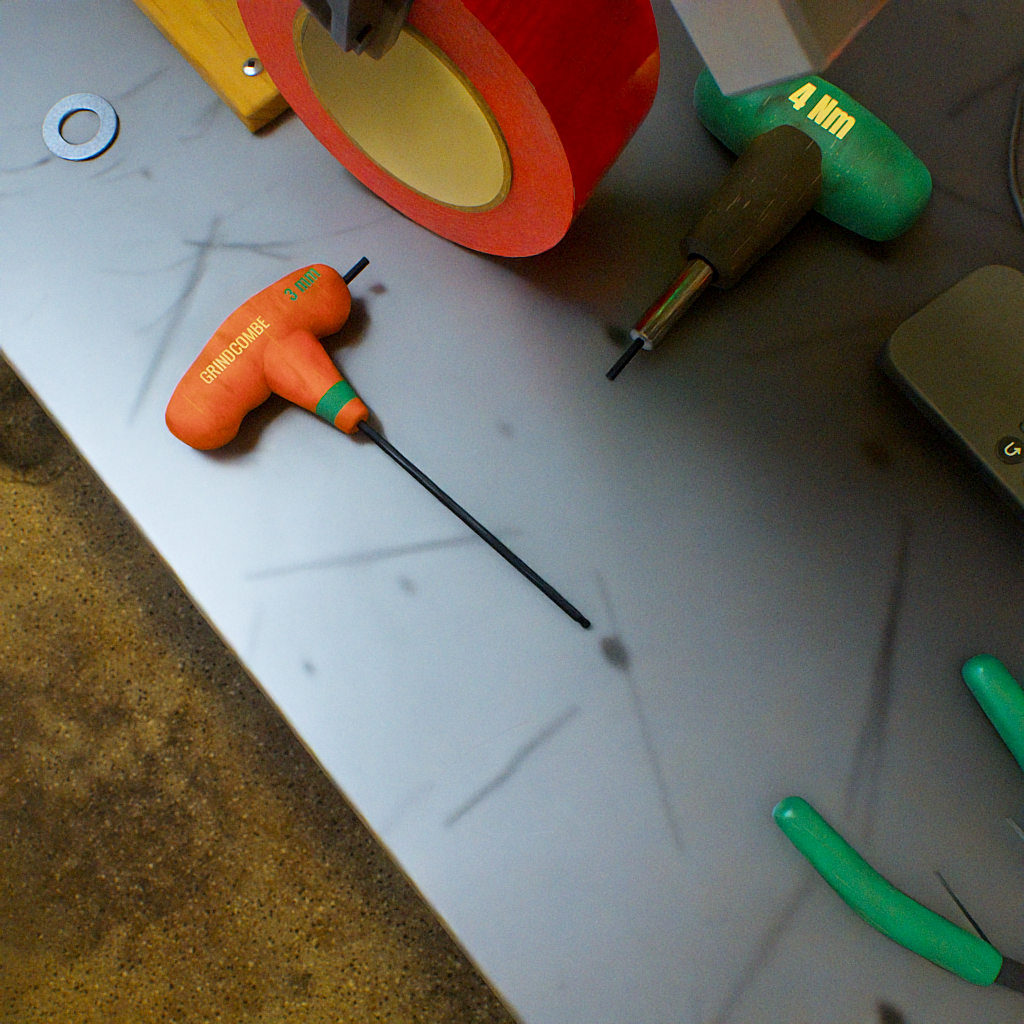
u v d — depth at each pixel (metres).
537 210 0.317
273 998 1.177
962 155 0.369
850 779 0.323
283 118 0.388
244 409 0.350
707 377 0.356
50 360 0.371
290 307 0.346
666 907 0.318
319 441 0.358
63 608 1.294
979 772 0.321
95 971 1.194
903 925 0.302
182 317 0.372
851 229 0.357
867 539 0.340
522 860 0.323
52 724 1.262
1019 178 0.366
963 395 0.327
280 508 0.354
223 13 0.386
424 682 0.338
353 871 1.203
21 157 0.391
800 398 0.352
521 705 0.334
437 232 0.372
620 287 0.365
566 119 0.276
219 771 1.238
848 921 0.314
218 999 1.180
